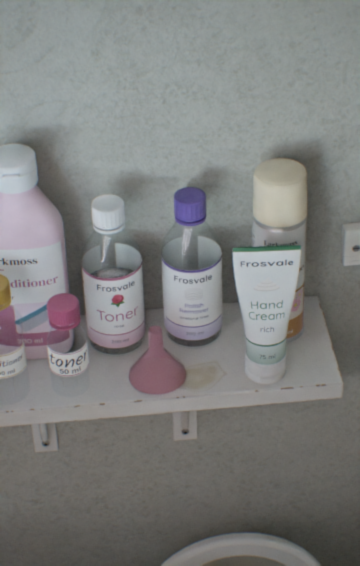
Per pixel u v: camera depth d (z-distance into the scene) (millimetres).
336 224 1303
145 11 1155
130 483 1477
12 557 1528
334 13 1173
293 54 1192
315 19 1174
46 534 1511
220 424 1439
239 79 1202
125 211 1272
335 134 1245
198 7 1157
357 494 1521
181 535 1532
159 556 1549
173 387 1249
